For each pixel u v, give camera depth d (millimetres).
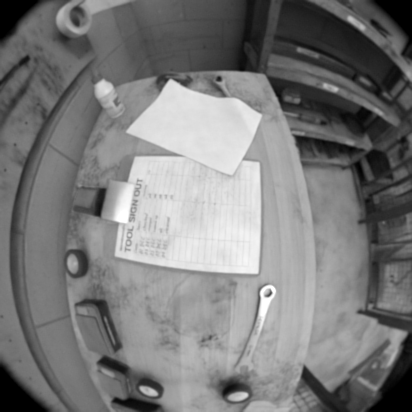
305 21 332
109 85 271
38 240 193
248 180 291
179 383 179
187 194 287
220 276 250
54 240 240
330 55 423
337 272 1011
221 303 236
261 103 358
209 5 349
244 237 263
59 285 225
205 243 262
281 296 234
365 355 583
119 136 339
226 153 311
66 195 290
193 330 222
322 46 456
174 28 484
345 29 244
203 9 374
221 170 294
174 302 238
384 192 1195
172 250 260
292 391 147
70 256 222
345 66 398
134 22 373
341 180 1248
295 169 301
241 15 401
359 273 978
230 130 328
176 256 257
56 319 176
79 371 143
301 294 232
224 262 252
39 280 171
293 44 408
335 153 1192
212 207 279
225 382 179
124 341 210
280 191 288
